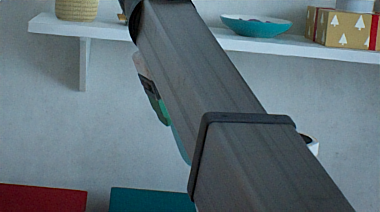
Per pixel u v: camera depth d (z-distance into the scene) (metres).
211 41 0.864
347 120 1.464
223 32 1.370
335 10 1.330
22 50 1.438
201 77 0.774
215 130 0.664
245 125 0.679
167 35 0.859
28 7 1.433
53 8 1.434
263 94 1.457
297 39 1.370
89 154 1.456
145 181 1.462
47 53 1.440
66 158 1.455
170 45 0.838
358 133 1.467
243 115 0.691
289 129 0.687
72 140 1.453
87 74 1.439
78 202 1.334
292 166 0.630
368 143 1.469
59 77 1.444
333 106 1.462
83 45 1.315
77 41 1.440
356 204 1.476
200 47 0.843
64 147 1.453
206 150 0.676
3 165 1.452
